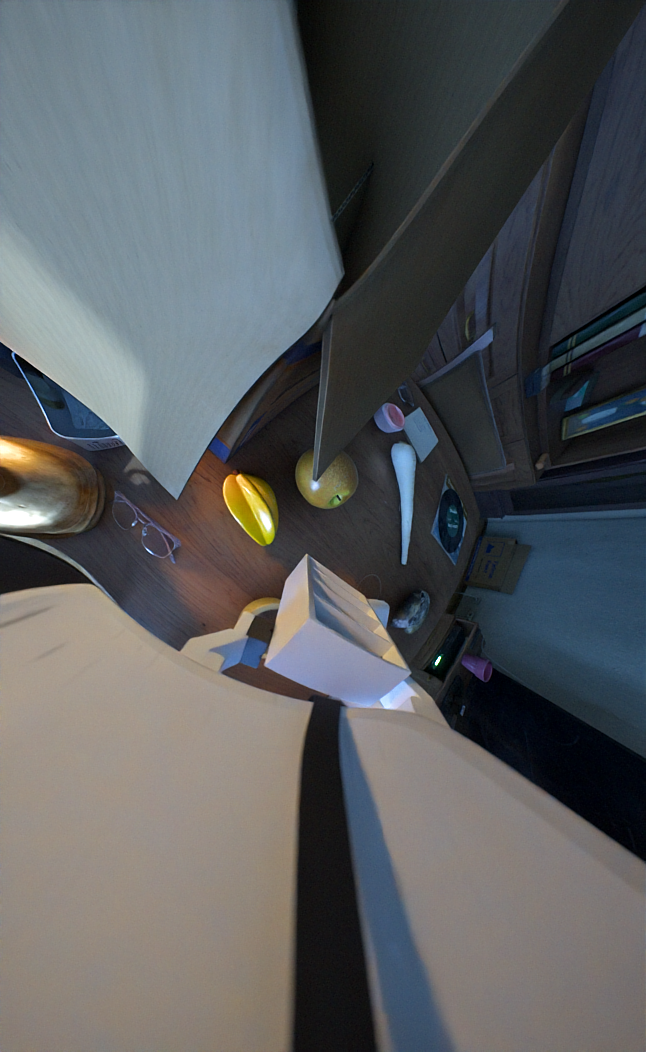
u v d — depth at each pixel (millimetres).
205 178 54
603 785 850
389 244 70
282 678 380
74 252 82
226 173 52
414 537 478
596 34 124
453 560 551
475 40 183
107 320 94
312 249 51
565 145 729
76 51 56
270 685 372
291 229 51
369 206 226
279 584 369
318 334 71
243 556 346
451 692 1092
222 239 57
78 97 60
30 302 112
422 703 63
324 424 142
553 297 855
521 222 750
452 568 564
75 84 59
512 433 1024
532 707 959
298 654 71
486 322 855
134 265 73
